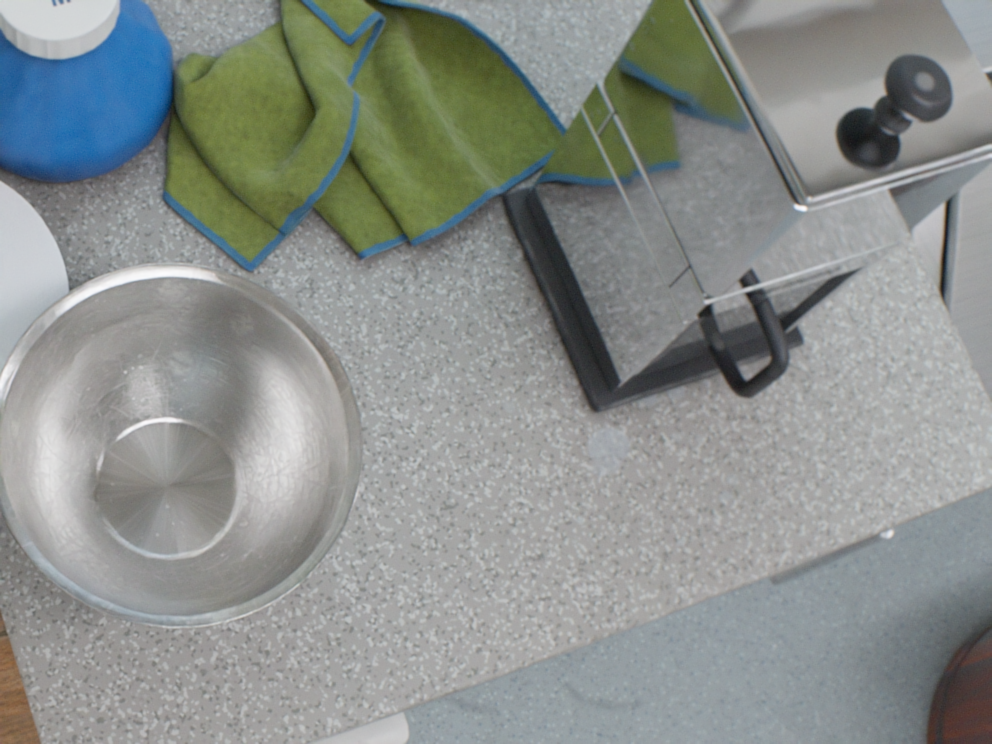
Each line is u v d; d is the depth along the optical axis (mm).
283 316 714
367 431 797
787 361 708
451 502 785
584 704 1644
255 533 761
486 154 847
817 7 575
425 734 1635
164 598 736
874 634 1668
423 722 1639
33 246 813
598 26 879
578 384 806
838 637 1667
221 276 719
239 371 770
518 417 800
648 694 1648
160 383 785
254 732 748
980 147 556
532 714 1641
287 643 762
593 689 1650
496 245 832
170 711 751
